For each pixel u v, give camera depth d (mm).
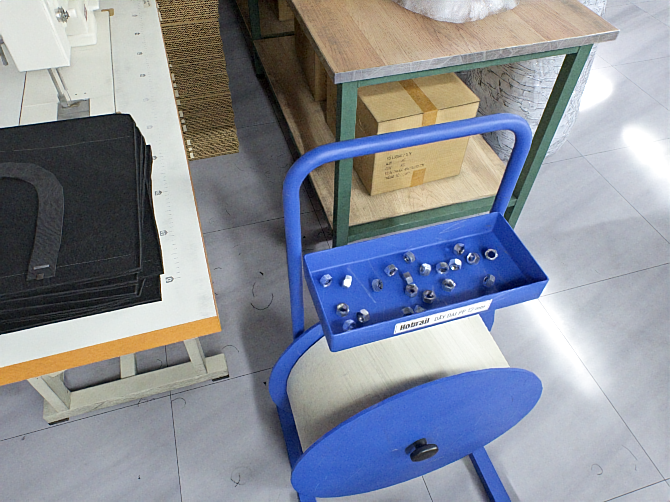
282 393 1127
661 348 1580
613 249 1843
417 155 1641
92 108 1051
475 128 733
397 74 1216
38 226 722
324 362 966
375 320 796
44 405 1372
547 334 1604
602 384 1496
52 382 1284
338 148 689
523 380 947
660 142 2263
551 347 1574
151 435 1373
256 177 2063
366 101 1551
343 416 895
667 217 1956
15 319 685
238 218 1910
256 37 2389
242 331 1590
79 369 1496
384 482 1190
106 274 676
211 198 1978
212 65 1859
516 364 1533
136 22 1302
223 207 1946
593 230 1904
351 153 696
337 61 1158
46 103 1060
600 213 1963
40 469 1313
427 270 841
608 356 1557
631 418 1431
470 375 848
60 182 792
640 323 1638
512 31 1267
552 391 1479
